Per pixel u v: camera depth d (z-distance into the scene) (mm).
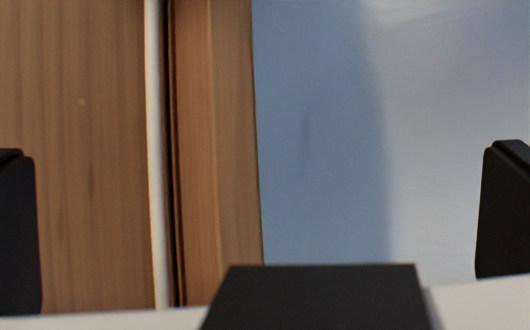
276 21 367
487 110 210
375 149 273
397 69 244
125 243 172
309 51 322
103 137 173
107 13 179
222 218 150
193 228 167
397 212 259
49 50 165
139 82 183
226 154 154
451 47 218
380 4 249
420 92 237
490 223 96
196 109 164
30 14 163
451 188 231
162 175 171
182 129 177
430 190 242
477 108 215
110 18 180
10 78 157
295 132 352
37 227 79
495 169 95
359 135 284
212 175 152
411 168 251
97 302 163
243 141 158
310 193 340
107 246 168
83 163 167
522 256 82
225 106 156
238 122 158
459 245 224
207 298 156
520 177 85
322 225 325
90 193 167
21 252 73
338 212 312
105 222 169
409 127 247
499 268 91
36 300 77
